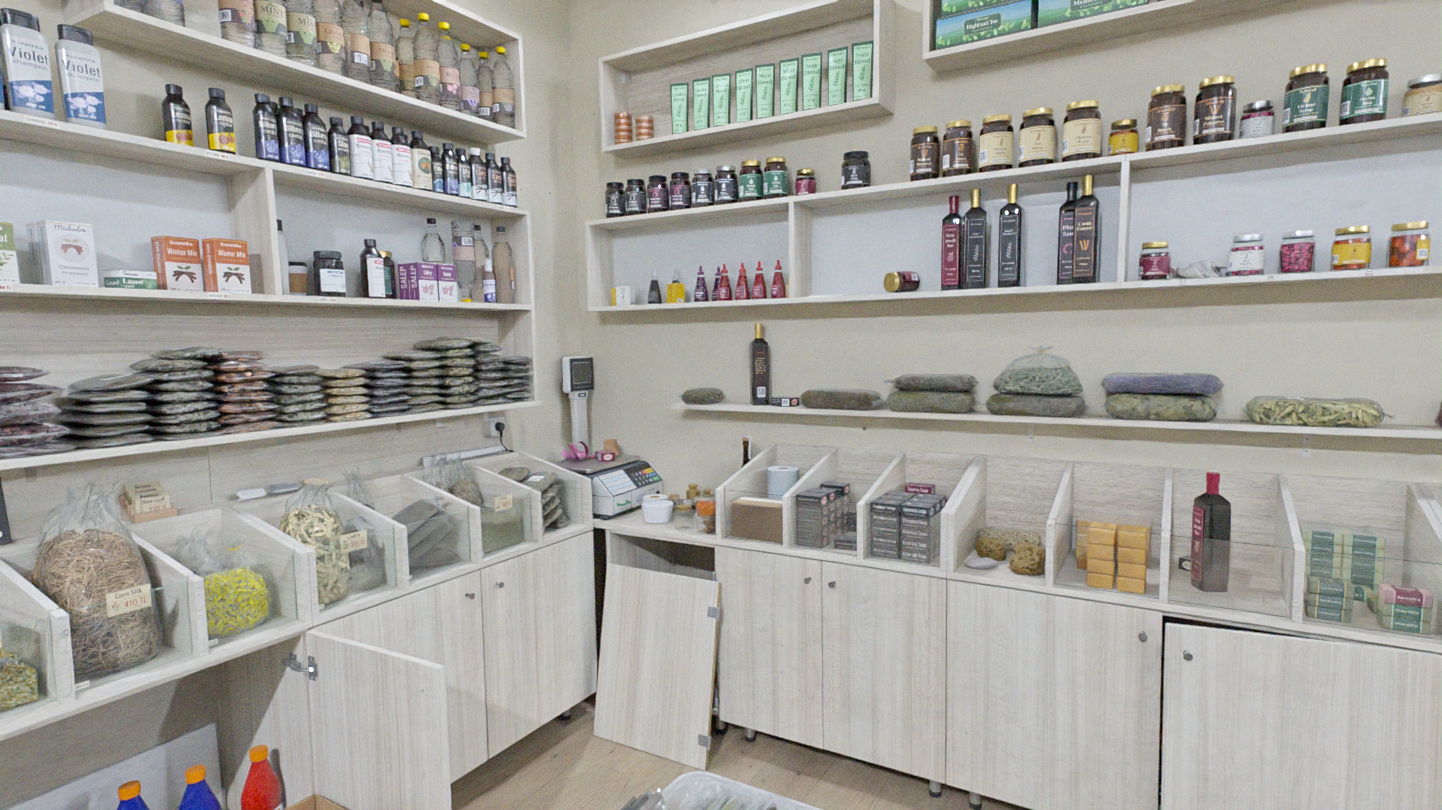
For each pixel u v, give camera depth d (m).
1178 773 1.914
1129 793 2.055
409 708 1.771
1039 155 2.300
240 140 2.209
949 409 2.506
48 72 1.706
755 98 2.911
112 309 1.950
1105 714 2.065
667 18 3.084
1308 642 1.792
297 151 2.157
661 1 3.091
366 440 2.552
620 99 3.167
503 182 2.826
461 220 2.867
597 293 3.237
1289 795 1.837
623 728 2.765
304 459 2.376
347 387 2.293
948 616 2.255
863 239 2.745
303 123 2.195
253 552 2.039
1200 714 1.884
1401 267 1.909
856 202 2.744
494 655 2.490
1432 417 2.033
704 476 3.195
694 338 3.158
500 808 2.412
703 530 2.722
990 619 2.194
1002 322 2.539
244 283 2.049
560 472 2.922
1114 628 2.034
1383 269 1.924
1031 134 2.304
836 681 2.461
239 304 2.201
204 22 2.119
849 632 2.422
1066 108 2.283
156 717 2.076
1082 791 2.114
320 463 2.420
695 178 2.902
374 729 1.843
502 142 2.935
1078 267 2.271
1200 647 1.869
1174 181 2.258
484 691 2.460
